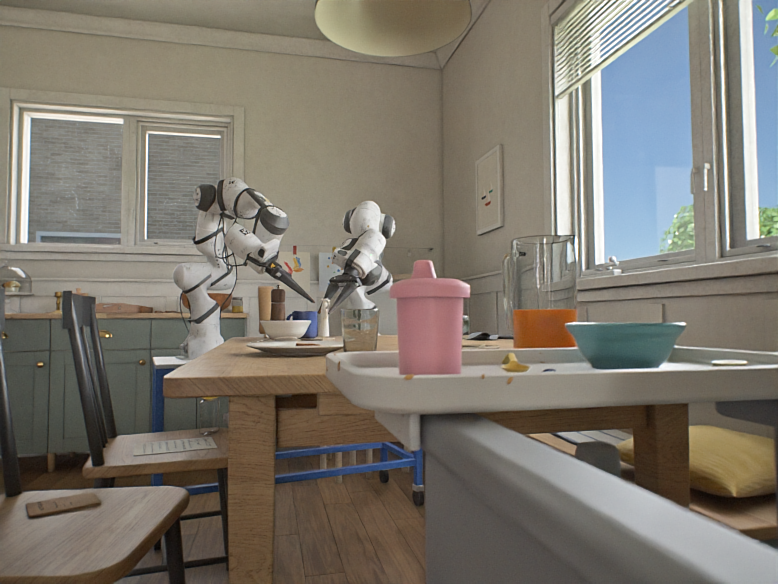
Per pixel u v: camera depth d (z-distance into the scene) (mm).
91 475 1310
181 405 3040
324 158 3730
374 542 1991
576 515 201
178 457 1407
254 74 3650
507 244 2854
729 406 526
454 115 3678
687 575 151
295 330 1611
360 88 3807
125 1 3236
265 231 1782
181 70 3547
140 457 1408
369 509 2333
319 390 686
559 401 382
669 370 403
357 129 3790
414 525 2152
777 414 476
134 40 3492
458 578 340
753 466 1053
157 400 1947
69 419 2914
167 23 3476
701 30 1674
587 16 2154
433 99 3923
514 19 2789
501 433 327
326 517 2242
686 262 1764
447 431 347
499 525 281
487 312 3105
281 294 1779
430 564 398
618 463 488
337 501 2437
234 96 3615
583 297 2136
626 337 553
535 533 227
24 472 2915
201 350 2147
